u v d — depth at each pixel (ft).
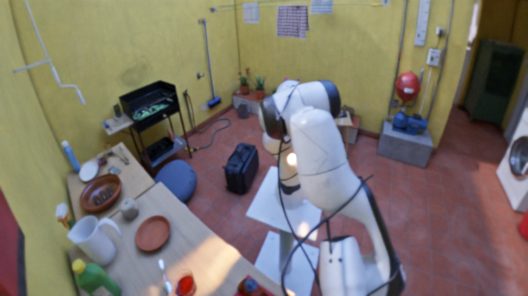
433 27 5.413
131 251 1.969
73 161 3.578
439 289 2.714
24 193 1.468
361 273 0.854
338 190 1.041
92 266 1.300
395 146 6.569
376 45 6.922
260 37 10.253
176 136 8.073
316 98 1.407
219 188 6.426
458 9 4.692
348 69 7.964
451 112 9.065
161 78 7.667
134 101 6.631
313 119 1.160
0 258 0.529
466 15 4.575
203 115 10.051
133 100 6.592
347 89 8.279
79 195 3.115
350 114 7.781
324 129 1.127
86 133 5.418
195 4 8.383
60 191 2.933
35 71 3.899
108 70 5.808
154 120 6.199
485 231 3.330
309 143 1.129
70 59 4.711
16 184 1.366
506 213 3.421
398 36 6.295
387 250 0.933
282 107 1.412
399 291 0.823
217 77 10.459
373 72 7.330
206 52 9.499
